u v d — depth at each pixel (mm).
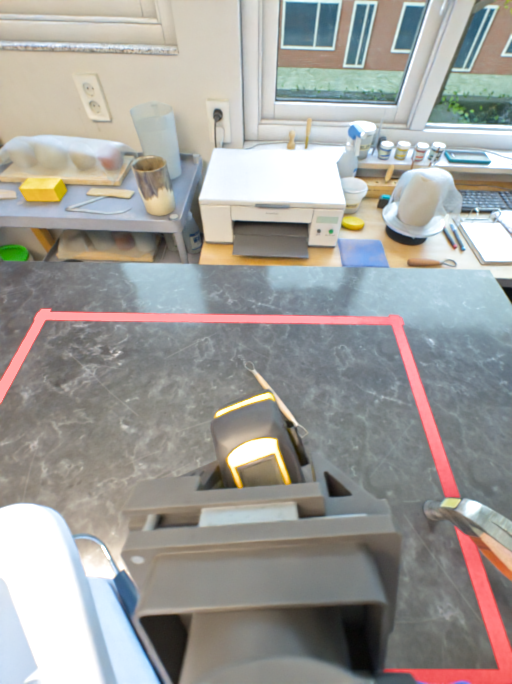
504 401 607
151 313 725
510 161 1152
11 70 1018
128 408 584
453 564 450
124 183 1045
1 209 941
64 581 168
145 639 102
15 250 1482
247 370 638
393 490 508
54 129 1160
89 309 729
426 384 626
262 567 103
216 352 663
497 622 413
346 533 107
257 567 103
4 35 986
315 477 162
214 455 536
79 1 938
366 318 727
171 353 659
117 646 228
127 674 215
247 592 97
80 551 451
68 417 571
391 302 760
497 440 560
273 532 110
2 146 1103
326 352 668
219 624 94
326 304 752
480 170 1132
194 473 165
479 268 937
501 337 701
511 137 1175
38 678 344
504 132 1173
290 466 163
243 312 732
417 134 1178
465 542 466
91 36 982
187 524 130
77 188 1020
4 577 169
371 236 1022
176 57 977
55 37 986
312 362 652
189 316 721
